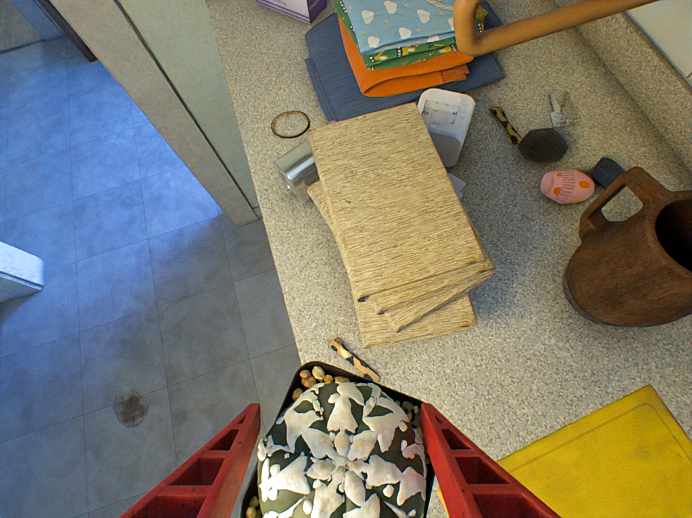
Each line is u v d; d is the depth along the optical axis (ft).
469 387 1.571
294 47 2.355
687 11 1.660
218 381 4.613
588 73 2.105
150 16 2.599
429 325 1.339
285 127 2.135
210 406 4.515
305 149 1.761
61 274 5.311
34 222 5.662
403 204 1.232
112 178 5.843
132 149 6.017
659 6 1.767
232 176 4.398
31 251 5.485
